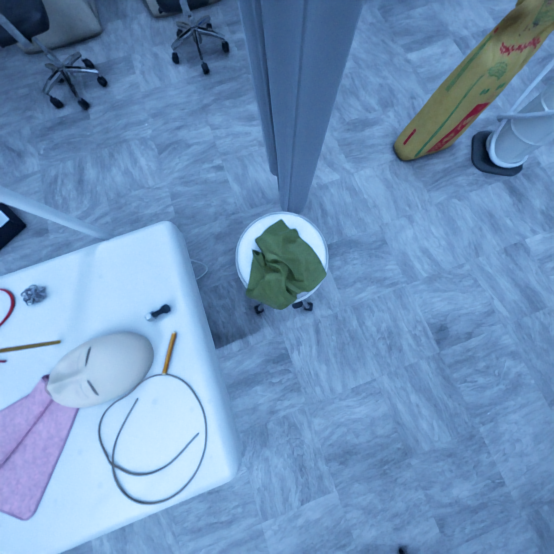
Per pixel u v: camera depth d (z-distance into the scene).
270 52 0.430
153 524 0.875
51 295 0.451
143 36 1.437
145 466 0.383
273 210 1.158
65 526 0.367
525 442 0.916
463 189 1.167
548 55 1.351
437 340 1.007
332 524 0.866
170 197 1.184
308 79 0.392
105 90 1.347
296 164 0.589
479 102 0.893
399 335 1.014
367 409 0.951
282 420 0.947
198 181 1.202
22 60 1.409
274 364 0.996
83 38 1.423
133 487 0.377
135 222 1.156
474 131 1.243
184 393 0.407
